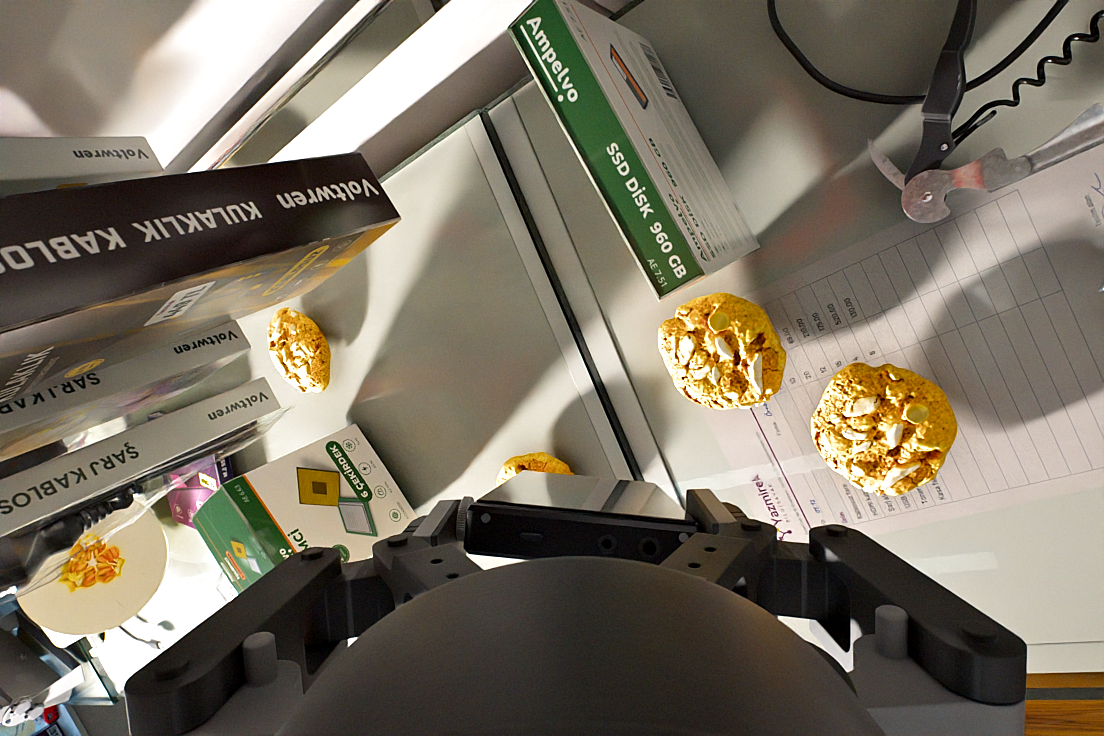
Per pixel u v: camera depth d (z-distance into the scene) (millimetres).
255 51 276
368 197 229
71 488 200
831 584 137
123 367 222
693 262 215
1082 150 225
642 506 185
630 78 240
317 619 137
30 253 137
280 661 109
